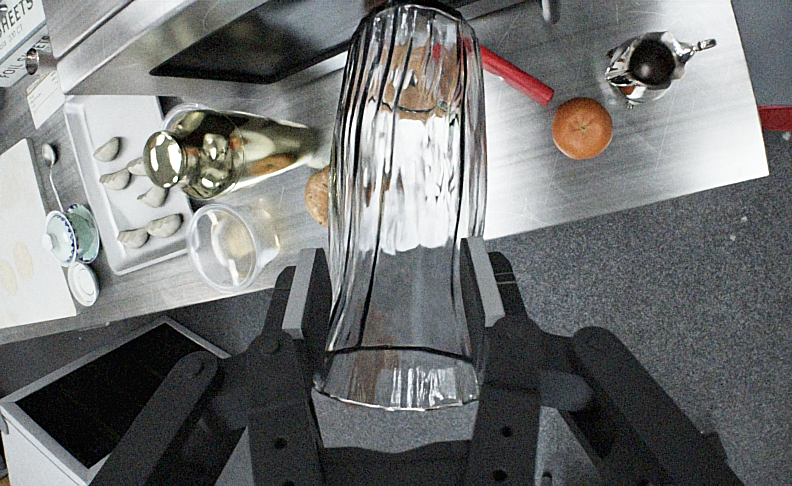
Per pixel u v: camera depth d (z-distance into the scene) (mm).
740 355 1266
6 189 839
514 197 519
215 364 104
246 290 677
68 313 846
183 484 91
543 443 1562
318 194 571
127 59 291
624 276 1343
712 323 1278
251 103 600
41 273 853
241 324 1882
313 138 573
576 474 1548
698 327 1296
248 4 279
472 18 485
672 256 1280
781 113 531
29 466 1272
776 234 1156
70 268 790
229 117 416
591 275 1376
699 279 1266
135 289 766
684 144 444
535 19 464
